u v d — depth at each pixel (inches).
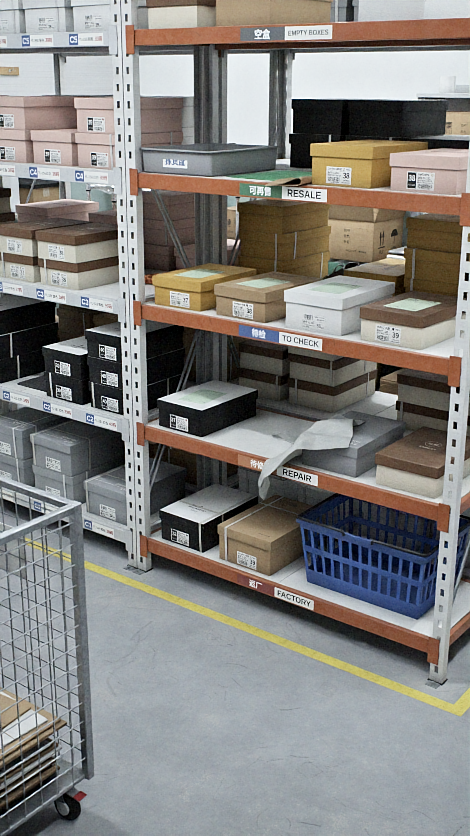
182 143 148.36
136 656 119.87
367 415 126.88
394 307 110.14
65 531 153.17
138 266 127.18
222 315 122.83
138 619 128.15
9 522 156.19
